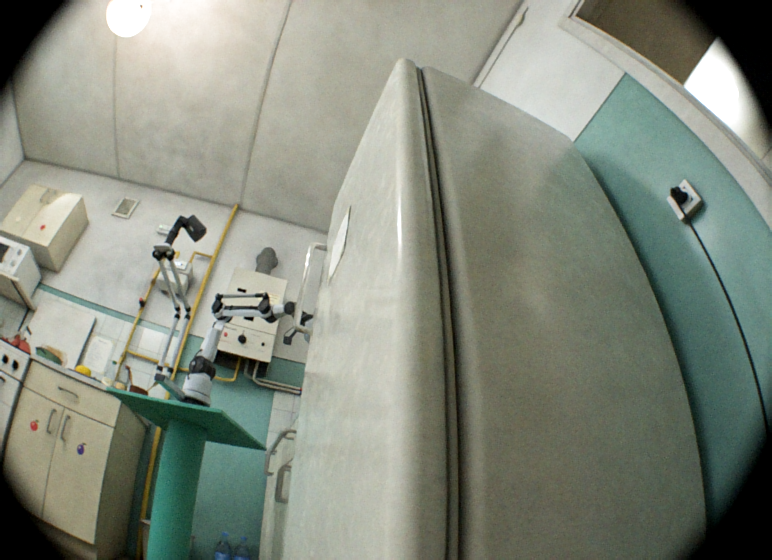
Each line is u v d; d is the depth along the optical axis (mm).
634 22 1062
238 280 2291
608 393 389
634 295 558
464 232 458
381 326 394
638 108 771
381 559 229
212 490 1696
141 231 2461
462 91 812
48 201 1917
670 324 607
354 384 433
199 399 1118
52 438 1039
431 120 655
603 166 905
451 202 492
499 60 1724
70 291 1959
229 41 1814
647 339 498
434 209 487
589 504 287
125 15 1272
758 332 386
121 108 2101
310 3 1651
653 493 319
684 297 584
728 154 477
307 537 452
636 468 334
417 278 383
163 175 2637
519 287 436
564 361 391
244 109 2219
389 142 623
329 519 379
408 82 718
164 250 988
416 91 701
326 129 2355
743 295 435
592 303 483
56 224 1864
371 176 698
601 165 913
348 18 1734
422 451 275
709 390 466
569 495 288
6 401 971
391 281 402
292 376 2303
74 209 2012
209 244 2637
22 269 1601
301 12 1696
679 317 587
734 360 427
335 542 335
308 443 611
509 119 816
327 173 2648
